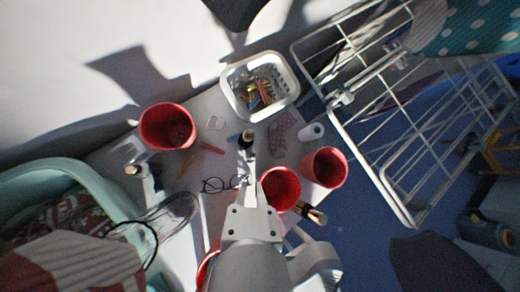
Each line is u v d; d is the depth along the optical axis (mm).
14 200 258
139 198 349
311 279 111
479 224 1540
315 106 1512
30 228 267
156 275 330
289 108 457
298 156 446
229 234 146
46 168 236
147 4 186
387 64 536
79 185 326
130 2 175
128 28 195
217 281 105
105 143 360
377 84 1152
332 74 545
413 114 1775
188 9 220
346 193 1449
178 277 344
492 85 2175
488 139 1682
